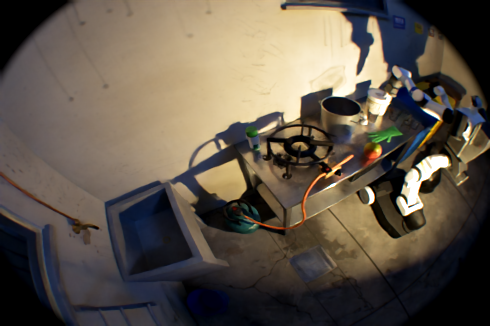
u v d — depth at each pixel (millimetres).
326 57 1000
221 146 1290
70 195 905
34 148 700
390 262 1218
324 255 1535
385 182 1558
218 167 1447
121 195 1265
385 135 1107
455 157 671
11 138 537
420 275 993
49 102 597
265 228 1720
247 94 1043
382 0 618
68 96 634
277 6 645
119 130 900
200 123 1081
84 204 997
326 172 897
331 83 1196
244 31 730
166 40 648
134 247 1145
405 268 1118
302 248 1529
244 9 627
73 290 468
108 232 1068
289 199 979
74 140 810
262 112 1191
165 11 528
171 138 1081
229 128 1194
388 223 1344
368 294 1079
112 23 476
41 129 661
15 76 378
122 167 1088
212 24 655
